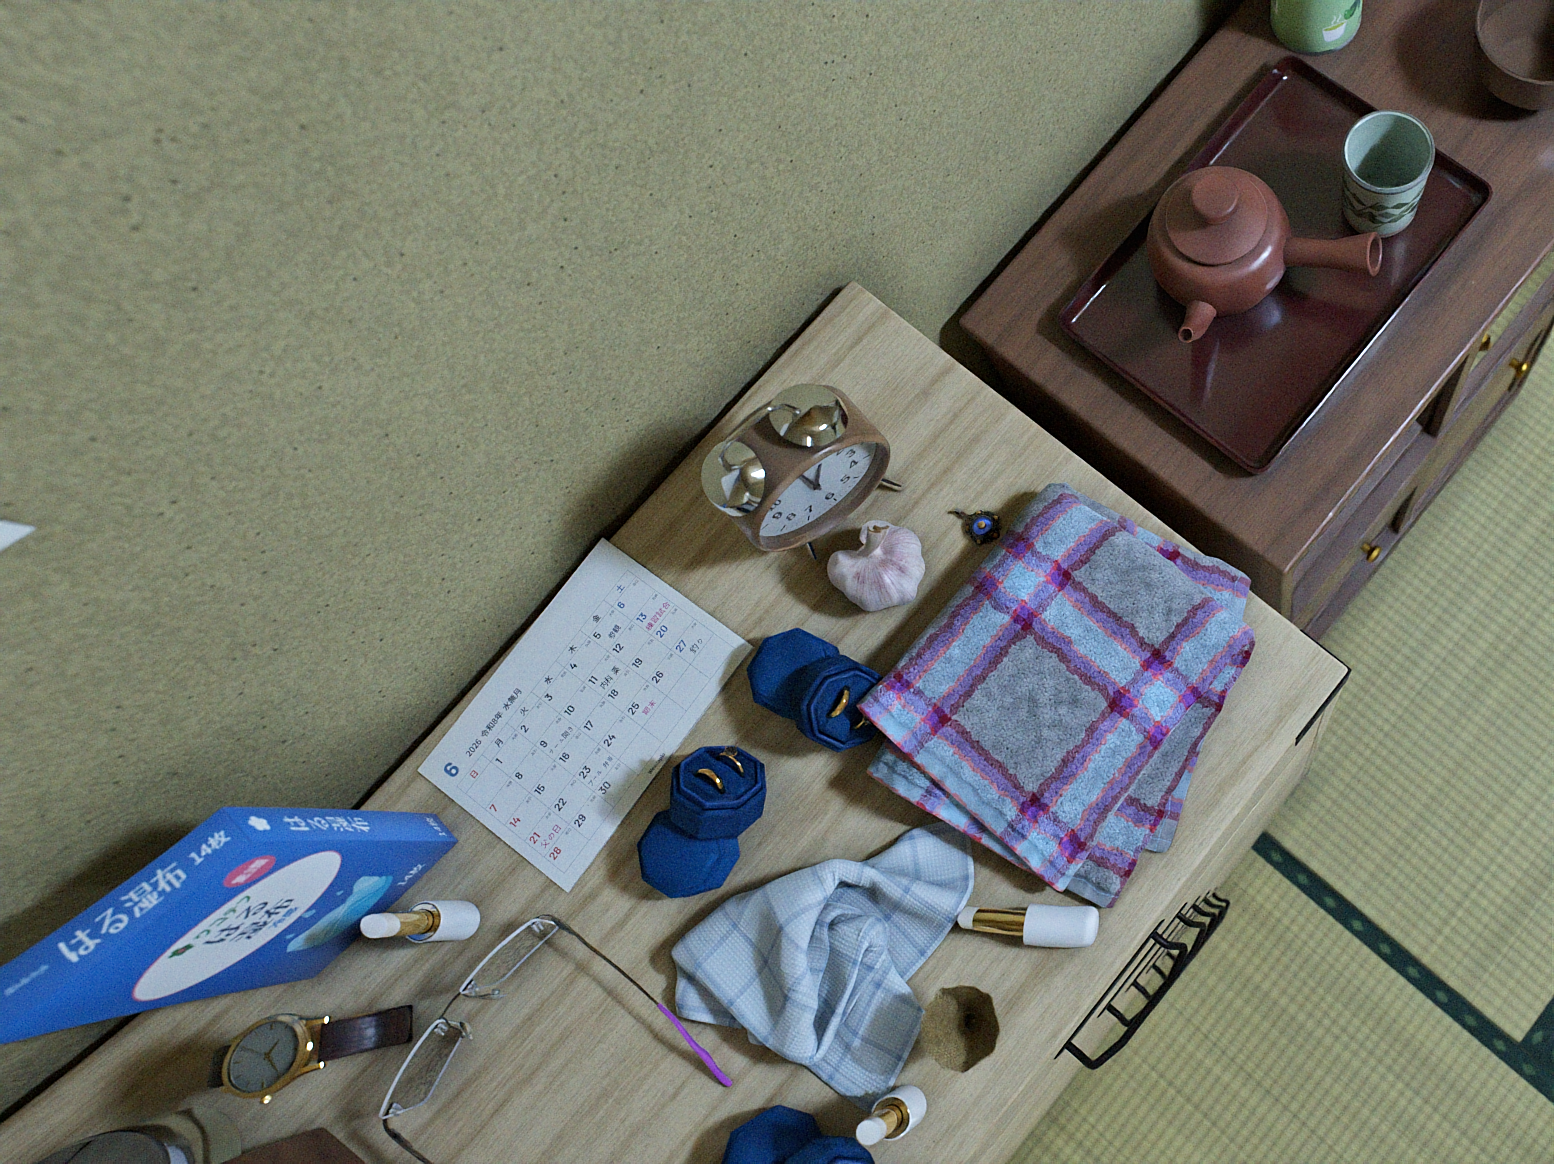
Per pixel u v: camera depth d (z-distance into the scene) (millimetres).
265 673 641
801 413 661
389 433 605
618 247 651
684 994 702
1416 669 1649
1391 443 917
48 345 473
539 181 583
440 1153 700
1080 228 977
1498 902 1568
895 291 896
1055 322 958
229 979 669
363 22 476
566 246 621
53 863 631
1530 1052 1521
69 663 560
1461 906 1570
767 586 771
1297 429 902
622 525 807
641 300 690
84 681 571
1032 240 977
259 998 728
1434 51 996
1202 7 1004
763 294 775
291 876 642
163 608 572
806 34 664
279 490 576
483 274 591
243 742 660
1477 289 941
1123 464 1021
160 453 524
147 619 570
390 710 736
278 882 637
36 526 512
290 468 573
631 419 747
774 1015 682
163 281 482
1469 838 1590
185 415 520
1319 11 950
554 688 762
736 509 662
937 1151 682
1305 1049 1539
